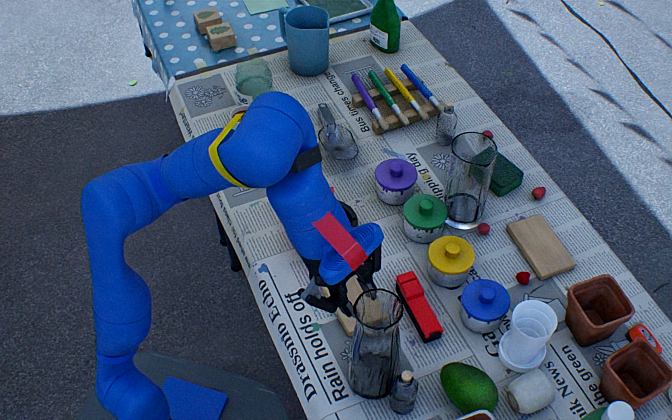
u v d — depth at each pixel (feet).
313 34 4.856
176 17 5.764
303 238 2.628
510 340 3.438
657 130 8.164
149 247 7.053
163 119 8.389
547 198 4.316
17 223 7.292
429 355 3.588
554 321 3.344
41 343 6.279
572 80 8.820
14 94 8.819
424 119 4.680
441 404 3.397
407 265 3.985
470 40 9.417
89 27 9.831
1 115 8.534
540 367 3.519
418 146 4.645
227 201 4.345
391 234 4.141
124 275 3.157
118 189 2.936
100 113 8.498
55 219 7.324
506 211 4.248
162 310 6.535
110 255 3.049
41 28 9.872
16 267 6.887
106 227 2.947
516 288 3.861
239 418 4.767
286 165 2.307
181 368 5.036
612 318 3.584
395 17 5.134
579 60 9.118
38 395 5.913
